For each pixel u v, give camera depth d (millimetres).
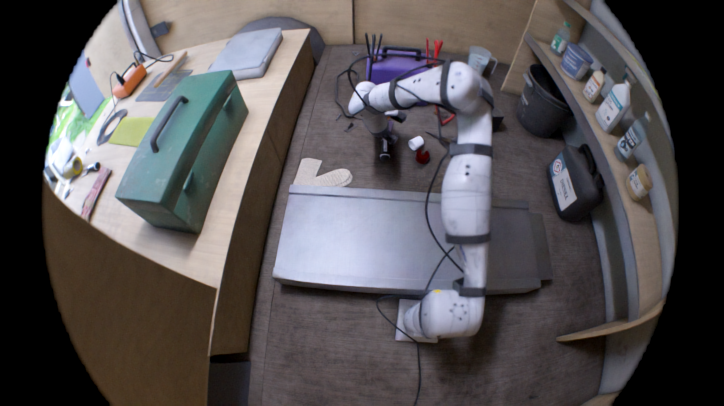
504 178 940
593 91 628
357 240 746
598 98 697
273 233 843
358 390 625
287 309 732
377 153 987
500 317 708
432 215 780
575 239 816
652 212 463
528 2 946
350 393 621
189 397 352
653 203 470
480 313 406
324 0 1117
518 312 710
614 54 544
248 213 697
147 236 577
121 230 583
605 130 597
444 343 683
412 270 705
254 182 724
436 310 414
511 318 703
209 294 489
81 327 145
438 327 406
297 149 1000
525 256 713
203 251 564
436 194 799
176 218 495
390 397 614
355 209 790
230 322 584
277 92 814
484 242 405
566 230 835
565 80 719
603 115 587
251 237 724
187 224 528
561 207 834
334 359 667
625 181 513
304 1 1120
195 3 1019
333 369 654
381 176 940
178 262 548
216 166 632
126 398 181
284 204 891
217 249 567
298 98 1063
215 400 497
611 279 680
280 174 945
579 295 715
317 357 669
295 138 1026
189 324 406
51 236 115
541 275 700
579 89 704
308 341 690
